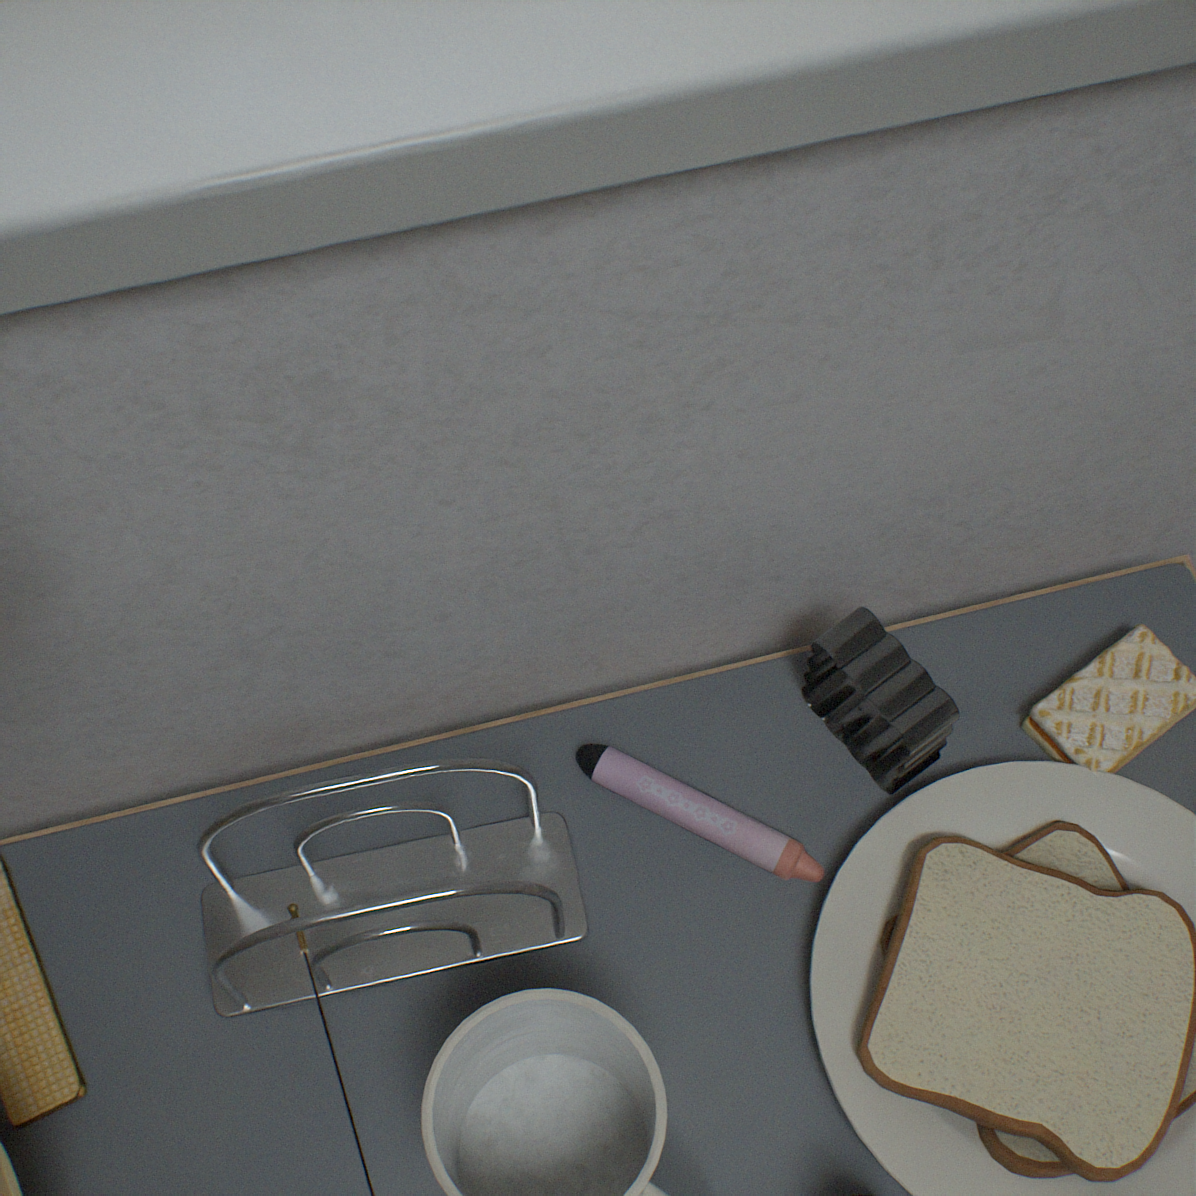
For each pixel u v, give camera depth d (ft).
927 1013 2.019
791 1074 2.089
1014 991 2.028
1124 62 1.393
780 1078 2.087
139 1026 2.127
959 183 1.584
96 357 1.491
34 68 1.308
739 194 1.515
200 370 1.546
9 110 1.289
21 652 1.930
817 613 2.415
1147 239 1.753
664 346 1.703
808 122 1.360
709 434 1.884
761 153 1.381
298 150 1.268
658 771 2.223
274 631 2.042
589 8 1.327
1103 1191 1.982
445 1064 1.804
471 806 2.250
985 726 2.290
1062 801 2.189
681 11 1.324
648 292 1.614
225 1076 2.098
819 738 2.285
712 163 1.376
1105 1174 1.932
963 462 2.104
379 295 1.514
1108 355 1.953
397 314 1.546
